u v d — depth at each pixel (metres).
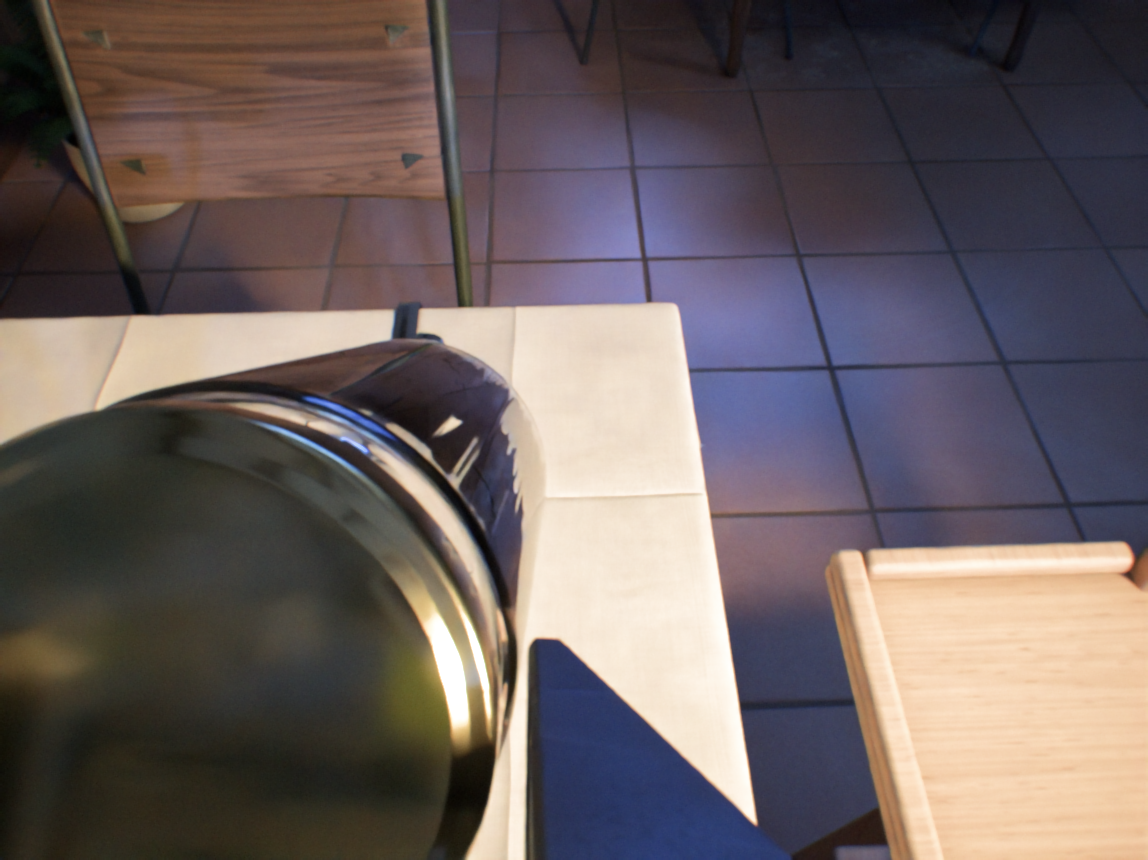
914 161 2.010
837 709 1.214
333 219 1.888
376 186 0.888
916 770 0.417
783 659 1.259
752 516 1.413
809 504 1.425
